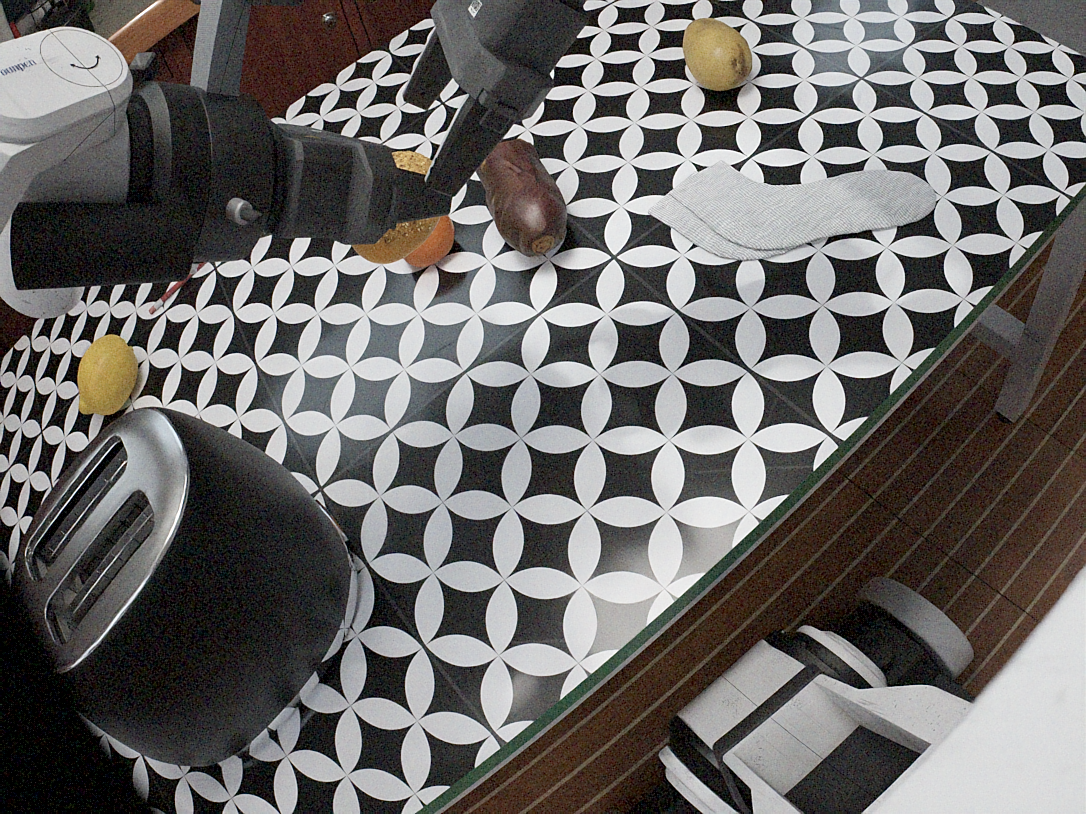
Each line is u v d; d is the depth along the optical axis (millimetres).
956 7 977
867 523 1284
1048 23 1835
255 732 374
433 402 610
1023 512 1287
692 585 521
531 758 989
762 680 565
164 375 606
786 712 509
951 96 859
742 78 837
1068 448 1365
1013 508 1293
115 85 219
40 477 498
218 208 290
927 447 1377
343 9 1171
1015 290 1601
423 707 440
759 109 844
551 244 684
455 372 630
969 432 1394
